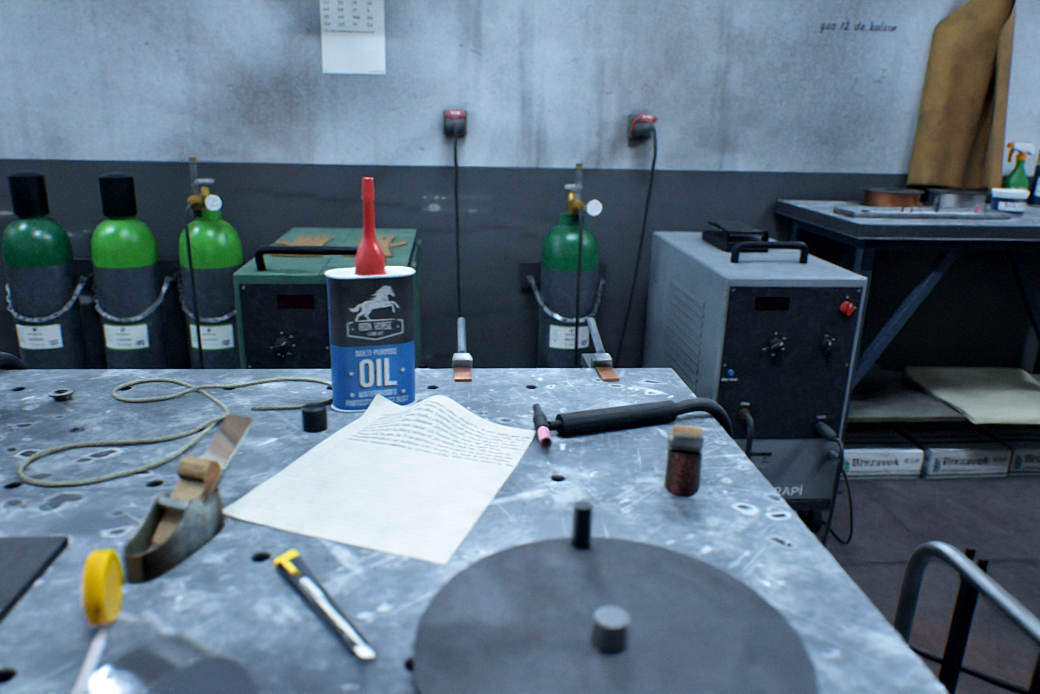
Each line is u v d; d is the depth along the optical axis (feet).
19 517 2.186
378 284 2.866
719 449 2.729
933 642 5.986
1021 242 7.653
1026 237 7.467
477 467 2.547
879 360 9.944
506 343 9.522
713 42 8.631
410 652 1.681
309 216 8.893
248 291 6.169
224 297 8.306
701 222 9.237
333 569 1.974
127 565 1.885
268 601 1.842
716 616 1.609
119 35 8.189
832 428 6.906
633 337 9.614
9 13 8.055
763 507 2.334
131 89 8.356
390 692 1.565
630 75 8.675
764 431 6.868
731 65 8.718
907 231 7.365
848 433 9.025
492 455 2.638
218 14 8.195
